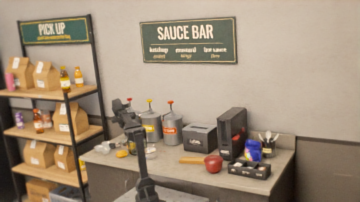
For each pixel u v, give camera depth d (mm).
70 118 2680
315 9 2019
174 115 2529
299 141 2273
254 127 2399
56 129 2946
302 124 2234
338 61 2034
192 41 2435
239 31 2272
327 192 2271
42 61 2938
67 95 2641
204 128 2389
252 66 2292
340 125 2123
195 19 2381
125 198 2057
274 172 2014
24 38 3223
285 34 2138
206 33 2369
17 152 3752
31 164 3244
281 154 2241
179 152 2399
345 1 1933
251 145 2178
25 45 3243
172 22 2470
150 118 2562
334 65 2050
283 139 2298
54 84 2923
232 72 2370
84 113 2956
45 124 3125
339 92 2076
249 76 2320
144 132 1853
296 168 2331
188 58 2485
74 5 2880
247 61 2300
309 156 2267
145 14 2577
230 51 2322
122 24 2698
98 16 2790
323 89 2116
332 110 2123
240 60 2321
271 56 2215
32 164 3235
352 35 1962
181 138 2541
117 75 2854
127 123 1919
